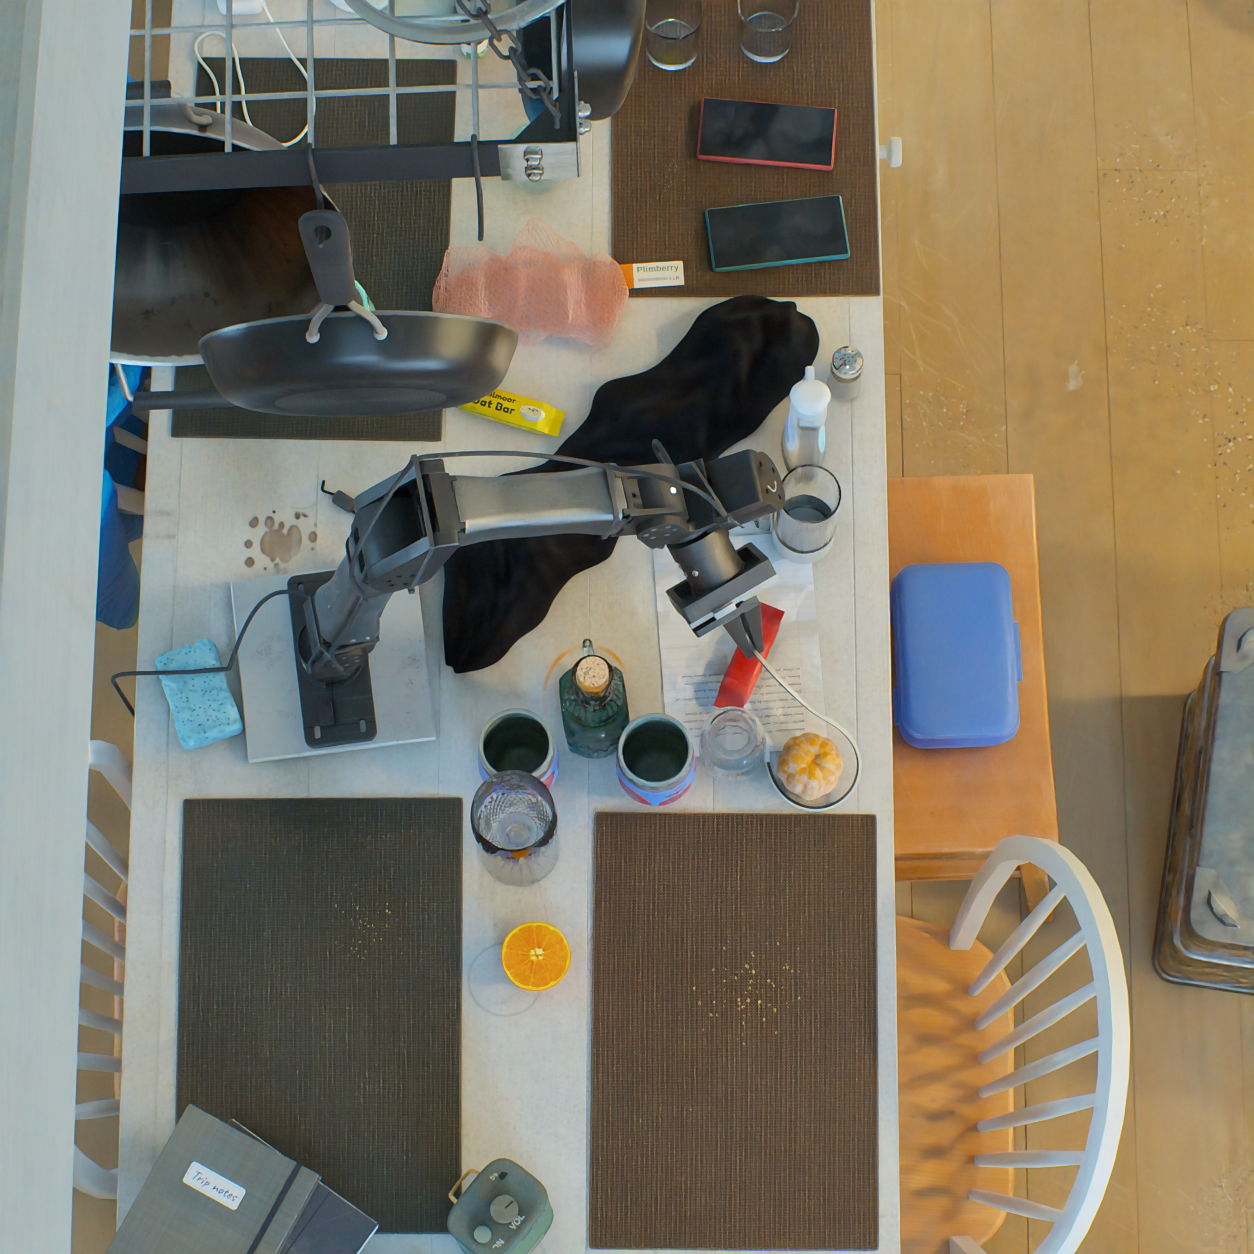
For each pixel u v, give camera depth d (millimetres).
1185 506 4218
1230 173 4352
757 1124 3239
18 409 1094
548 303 3456
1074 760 4121
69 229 1189
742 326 3435
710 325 3441
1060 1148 3980
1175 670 4155
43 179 1136
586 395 3459
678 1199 3217
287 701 3350
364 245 3504
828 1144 3234
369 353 2270
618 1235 3207
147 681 3367
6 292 1093
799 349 3447
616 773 3287
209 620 3386
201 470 3432
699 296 3490
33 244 1119
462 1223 3010
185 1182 3152
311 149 2016
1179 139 4366
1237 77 4393
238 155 2018
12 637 1085
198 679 3342
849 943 3292
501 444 3443
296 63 3560
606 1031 3265
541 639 3383
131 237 2448
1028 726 3680
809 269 3500
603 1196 3218
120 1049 3557
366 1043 3259
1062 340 4282
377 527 2991
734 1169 3227
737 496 3077
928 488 3741
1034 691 3694
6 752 1074
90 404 1239
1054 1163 3249
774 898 3305
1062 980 4040
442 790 3336
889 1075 3256
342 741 3328
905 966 3590
